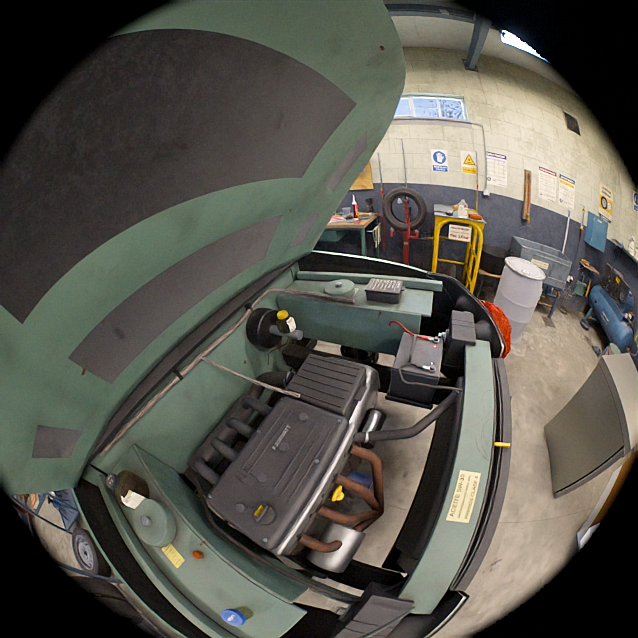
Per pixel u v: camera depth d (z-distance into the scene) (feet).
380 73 0.854
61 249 0.420
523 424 3.170
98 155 0.328
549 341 4.574
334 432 1.778
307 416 1.937
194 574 0.655
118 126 0.306
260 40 0.314
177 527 1.016
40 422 0.436
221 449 1.968
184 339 2.185
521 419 3.291
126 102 0.243
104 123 0.242
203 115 0.581
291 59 0.516
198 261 1.539
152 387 1.760
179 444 2.433
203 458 2.147
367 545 2.401
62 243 0.411
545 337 4.769
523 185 4.361
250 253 2.265
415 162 6.457
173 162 0.692
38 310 0.395
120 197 0.577
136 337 1.343
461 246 7.592
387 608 0.399
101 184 0.438
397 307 2.843
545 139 2.285
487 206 5.914
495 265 5.884
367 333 3.268
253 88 0.607
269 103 0.776
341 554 1.145
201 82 0.401
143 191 0.673
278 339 3.702
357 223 7.303
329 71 0.716
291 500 1.331
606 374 1.030
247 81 0.541
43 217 0.251
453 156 5.469
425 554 0.728
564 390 3.099
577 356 3.534
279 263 3.178
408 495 3.037
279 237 2.539
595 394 1.255
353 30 0.343
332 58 0.589
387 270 3.529
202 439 2.801
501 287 4.914
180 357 2.034
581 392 1.724
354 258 3.665
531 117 2.067
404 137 5.950
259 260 2.614
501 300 4.975
